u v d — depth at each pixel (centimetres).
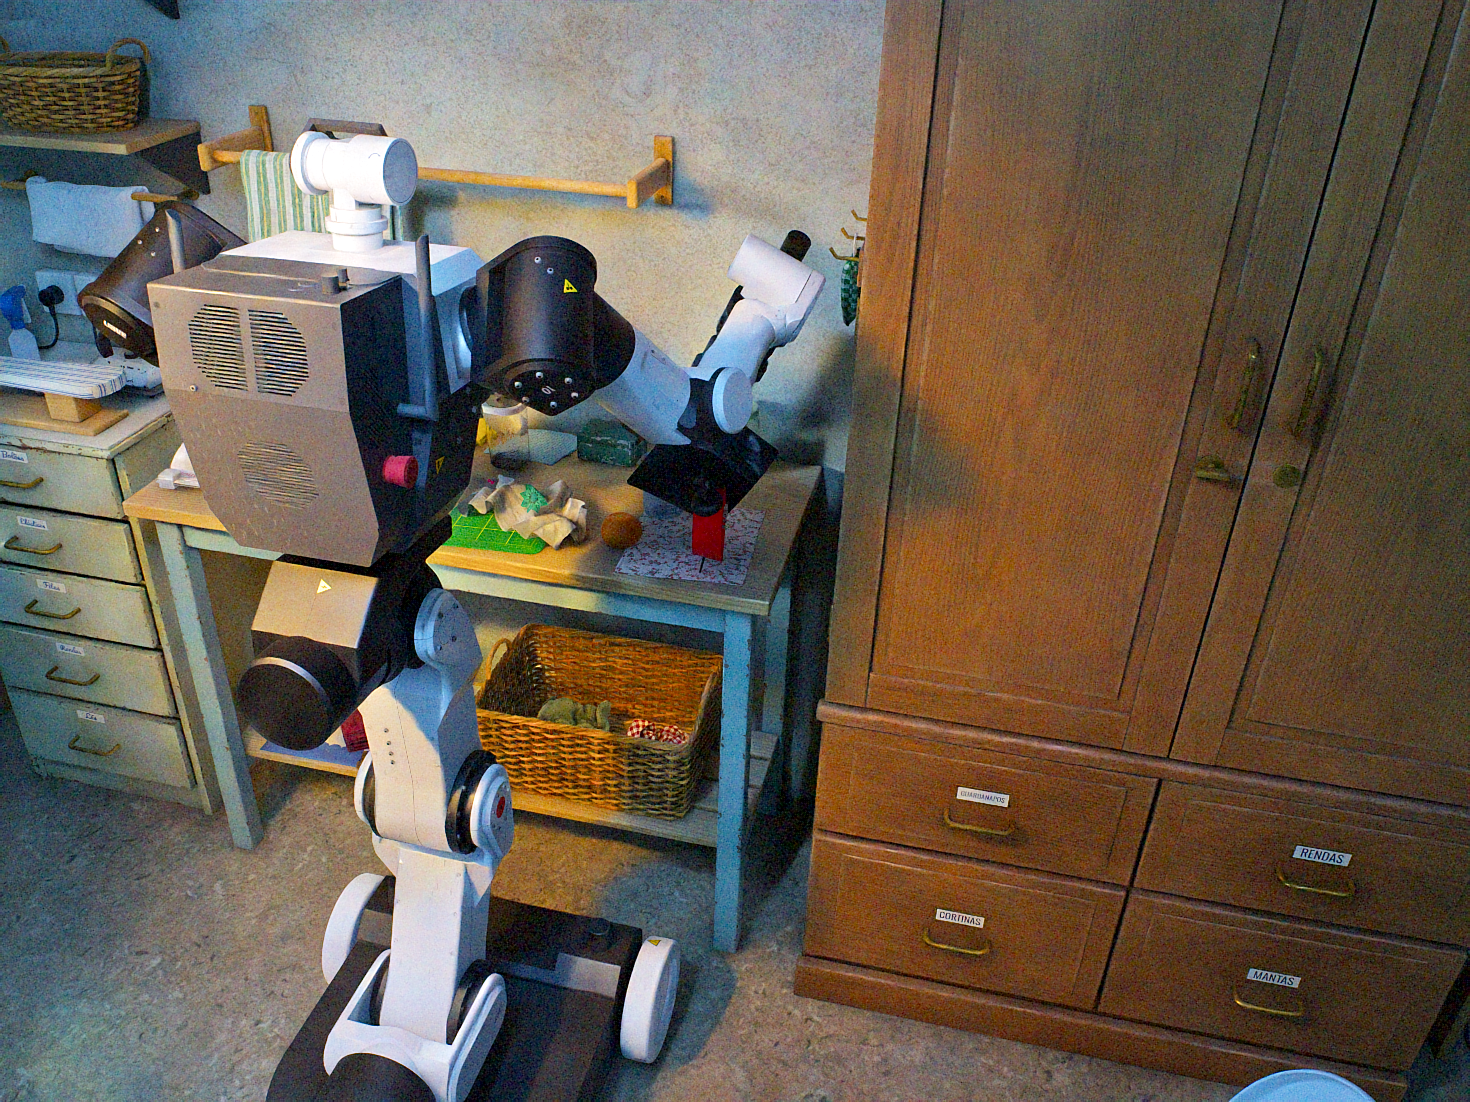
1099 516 154.8
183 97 211.0
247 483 118.5
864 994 208.7
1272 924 180.6
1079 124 132.3
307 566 128.3
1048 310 143.3
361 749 232.2
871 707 178.1
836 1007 211.3
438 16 193.6
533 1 189.0
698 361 170.0
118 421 209.8
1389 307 134.0
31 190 216.5
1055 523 156.7
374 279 112.3
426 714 149.2
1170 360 142.8
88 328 240.8
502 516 192.8
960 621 167.4
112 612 222.1
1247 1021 191.1
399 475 116.3
